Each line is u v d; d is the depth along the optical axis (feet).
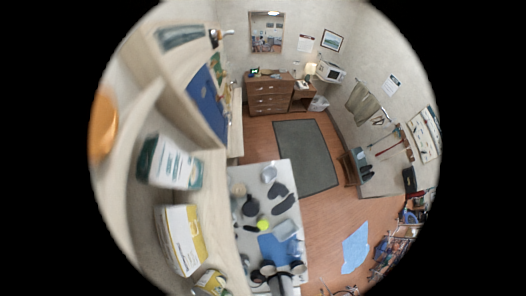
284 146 5.495
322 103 6.809
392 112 1.783
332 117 6.257
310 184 4.586
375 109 2.249
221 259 0.507
